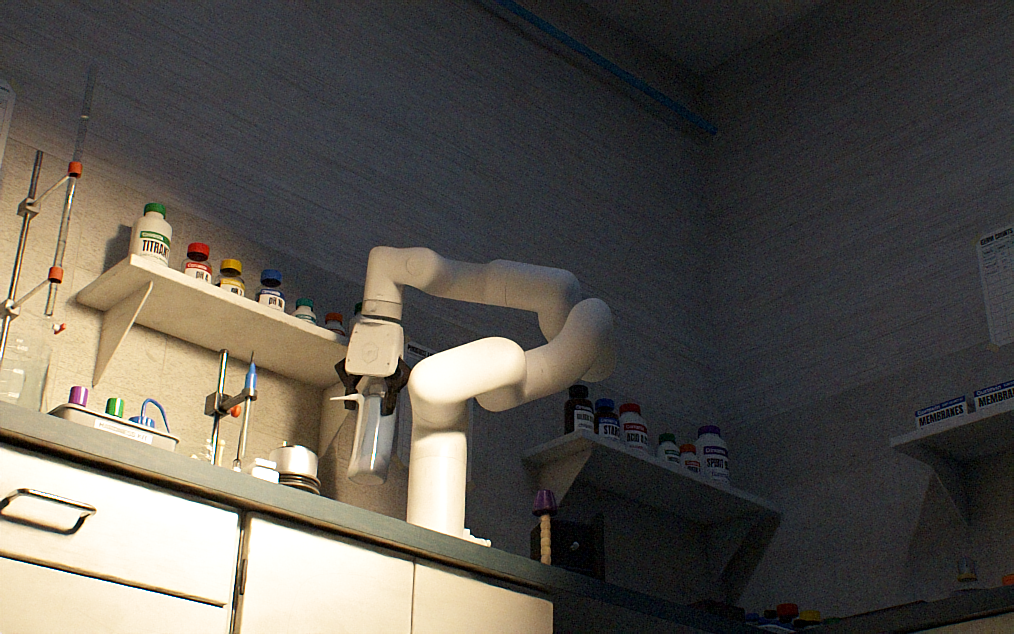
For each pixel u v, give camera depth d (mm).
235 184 2949
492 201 3501
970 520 3177
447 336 3234
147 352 2665
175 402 2671
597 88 3974
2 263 2517
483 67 3651
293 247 3003
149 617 1823
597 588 2383
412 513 2295
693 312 3940
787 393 3701
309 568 2021
